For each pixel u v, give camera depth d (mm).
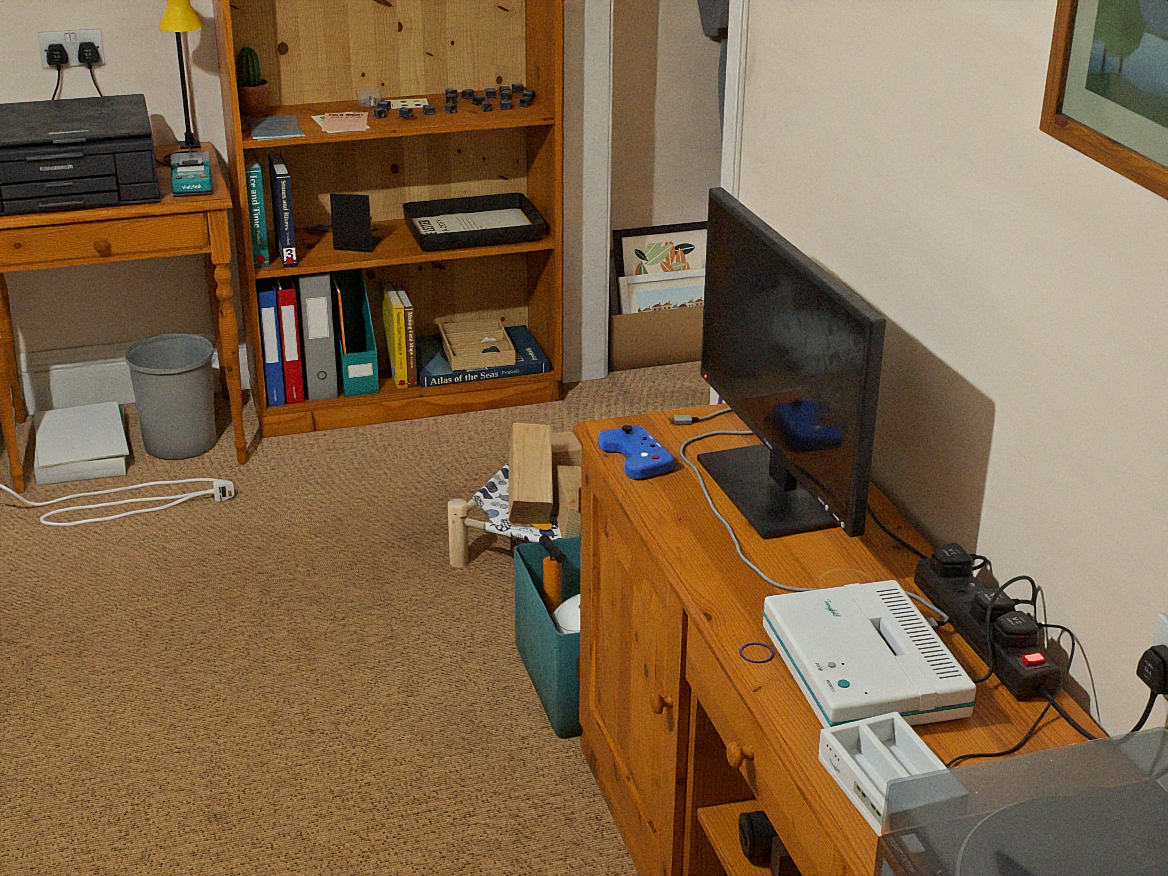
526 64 4210
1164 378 1832
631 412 4304
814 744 1973
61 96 3956
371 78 4122
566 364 4435
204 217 3718
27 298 4156
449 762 3024
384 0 4043
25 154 3538
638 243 4548
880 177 2449
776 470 2509
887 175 2426
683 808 2489
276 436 4173
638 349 4516
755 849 2333
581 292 4349
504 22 4154
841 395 2213
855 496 2223
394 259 4061
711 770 2440
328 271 4208
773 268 2368
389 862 2788
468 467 4032
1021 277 2098
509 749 3059
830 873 1895
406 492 3920
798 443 2371
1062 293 2010
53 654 3322
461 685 3236
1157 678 1857
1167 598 1879
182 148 4020
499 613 3462
